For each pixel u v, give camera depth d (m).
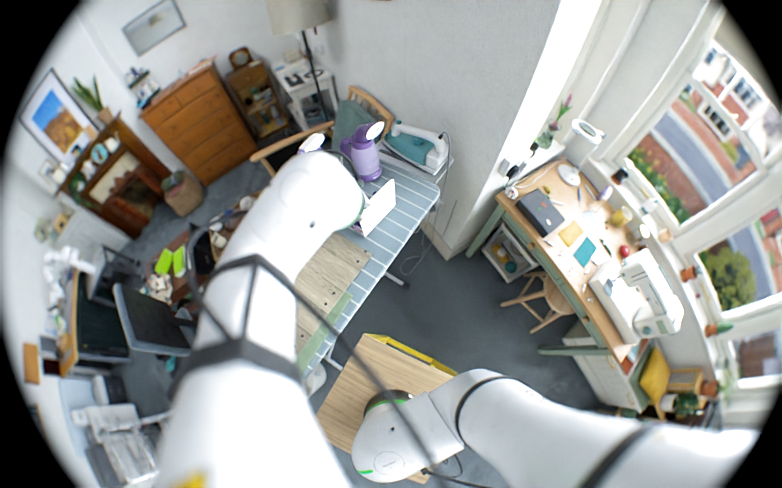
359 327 1.429
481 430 0.191
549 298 1.046
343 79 1.375
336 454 1.063
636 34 0.342
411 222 0.716
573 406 1.130
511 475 0.110
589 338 1.060
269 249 0.230
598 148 0.888
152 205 1.866
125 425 0.487
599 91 0.657
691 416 0.411
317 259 0.663
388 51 0.788
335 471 0.081
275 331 0.157
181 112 1.200
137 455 0.565
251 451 0.060
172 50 0.888
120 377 1.034
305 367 0.539
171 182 1.533
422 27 0.554
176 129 1.275
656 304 0.500
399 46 0.712
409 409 0.323
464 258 1.619
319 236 0.259
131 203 1.507
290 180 0.221
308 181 0.220
